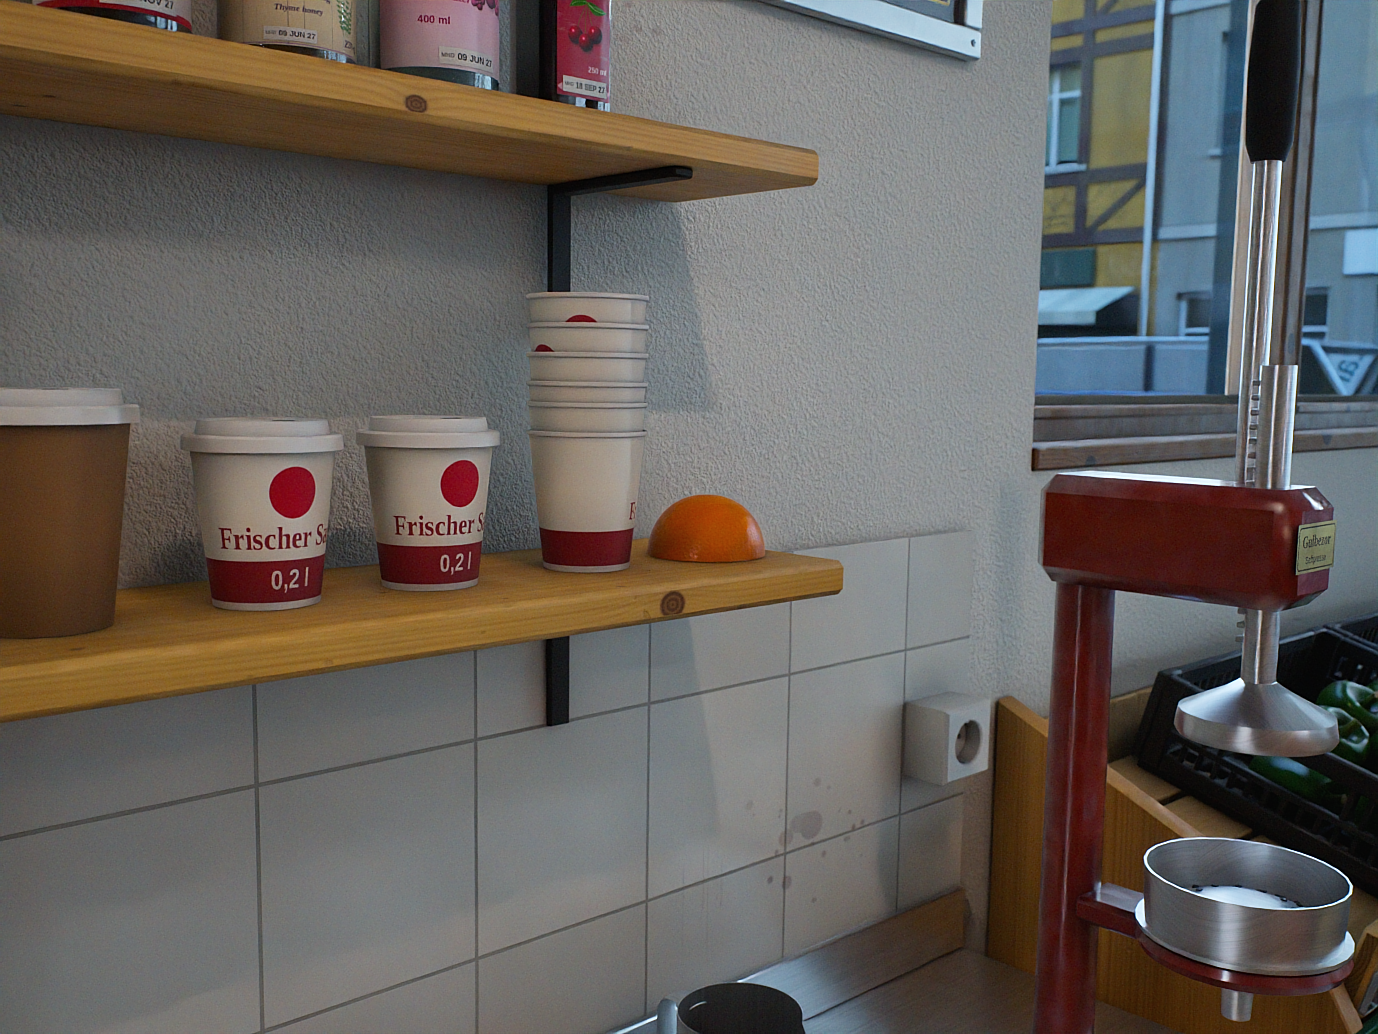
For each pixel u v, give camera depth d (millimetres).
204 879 751
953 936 1257
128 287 700
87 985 712
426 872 853
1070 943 941
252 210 742
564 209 869
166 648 561
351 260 786
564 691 908
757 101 999
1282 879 904
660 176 785
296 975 797
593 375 763
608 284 919
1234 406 1735
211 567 650
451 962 873
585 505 775
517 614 680
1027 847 1278
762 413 1035
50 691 528
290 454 636
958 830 1256
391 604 670
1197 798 1355
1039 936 961
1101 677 920
